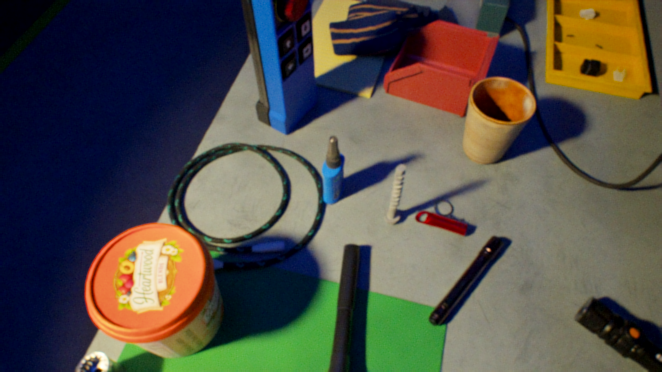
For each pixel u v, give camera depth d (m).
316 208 0.592
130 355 0.489
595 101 0.698
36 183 1.692
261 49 0.550
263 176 0.619
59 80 1.986
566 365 0.487
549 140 0.650
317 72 0.720
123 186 1.687
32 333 1.392
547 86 0.715
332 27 0.726
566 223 0.582
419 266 0.549
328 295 0.527
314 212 0.589
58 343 1.376
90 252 1.541
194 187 0.608
